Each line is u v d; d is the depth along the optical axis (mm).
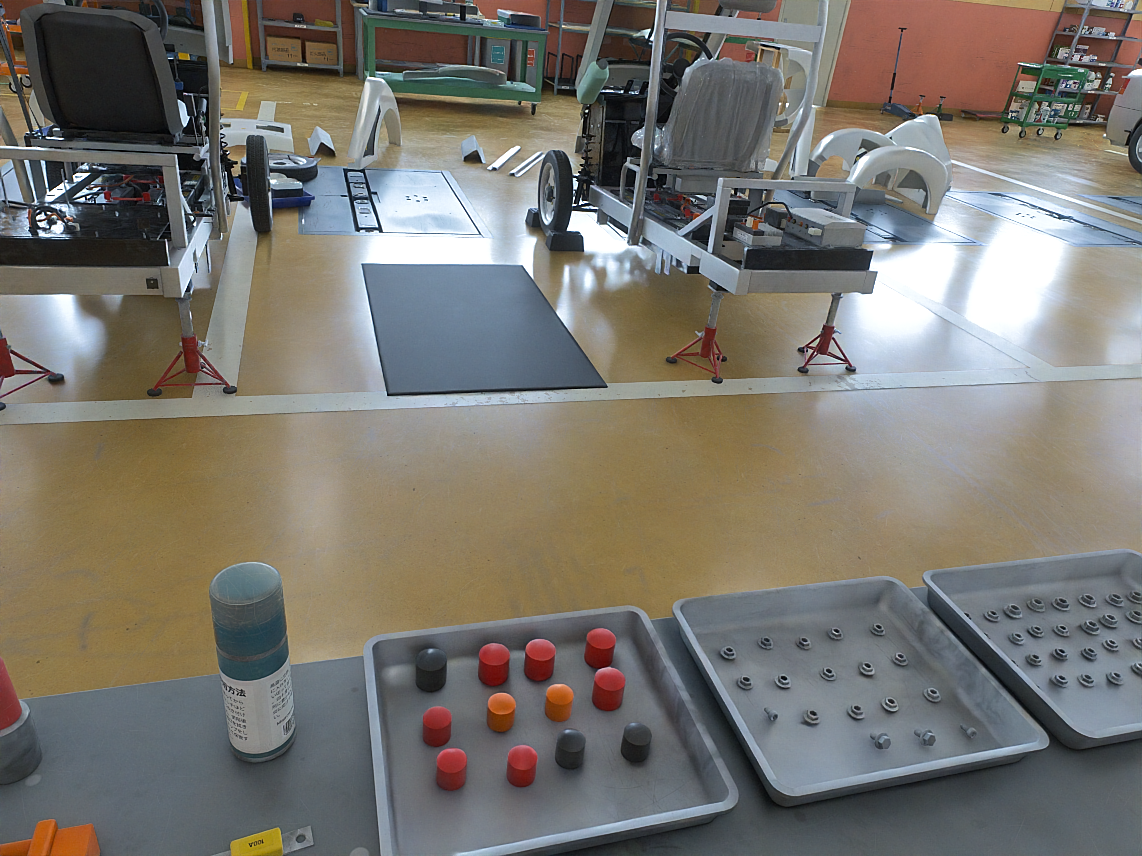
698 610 832
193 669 1671
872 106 12216
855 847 644
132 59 2825
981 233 5810
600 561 2110
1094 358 3792
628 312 3734
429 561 2043
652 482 2471
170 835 598
